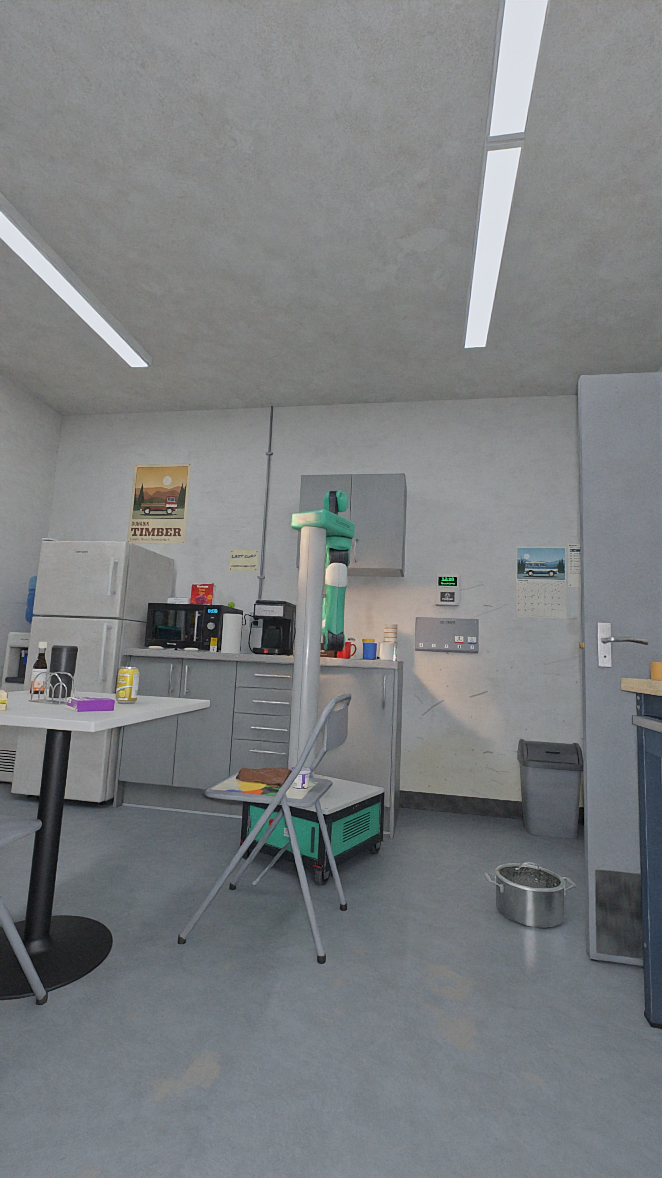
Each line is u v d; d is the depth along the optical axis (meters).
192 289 2.632
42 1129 1.011
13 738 3.438
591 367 3.150
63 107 1.767
